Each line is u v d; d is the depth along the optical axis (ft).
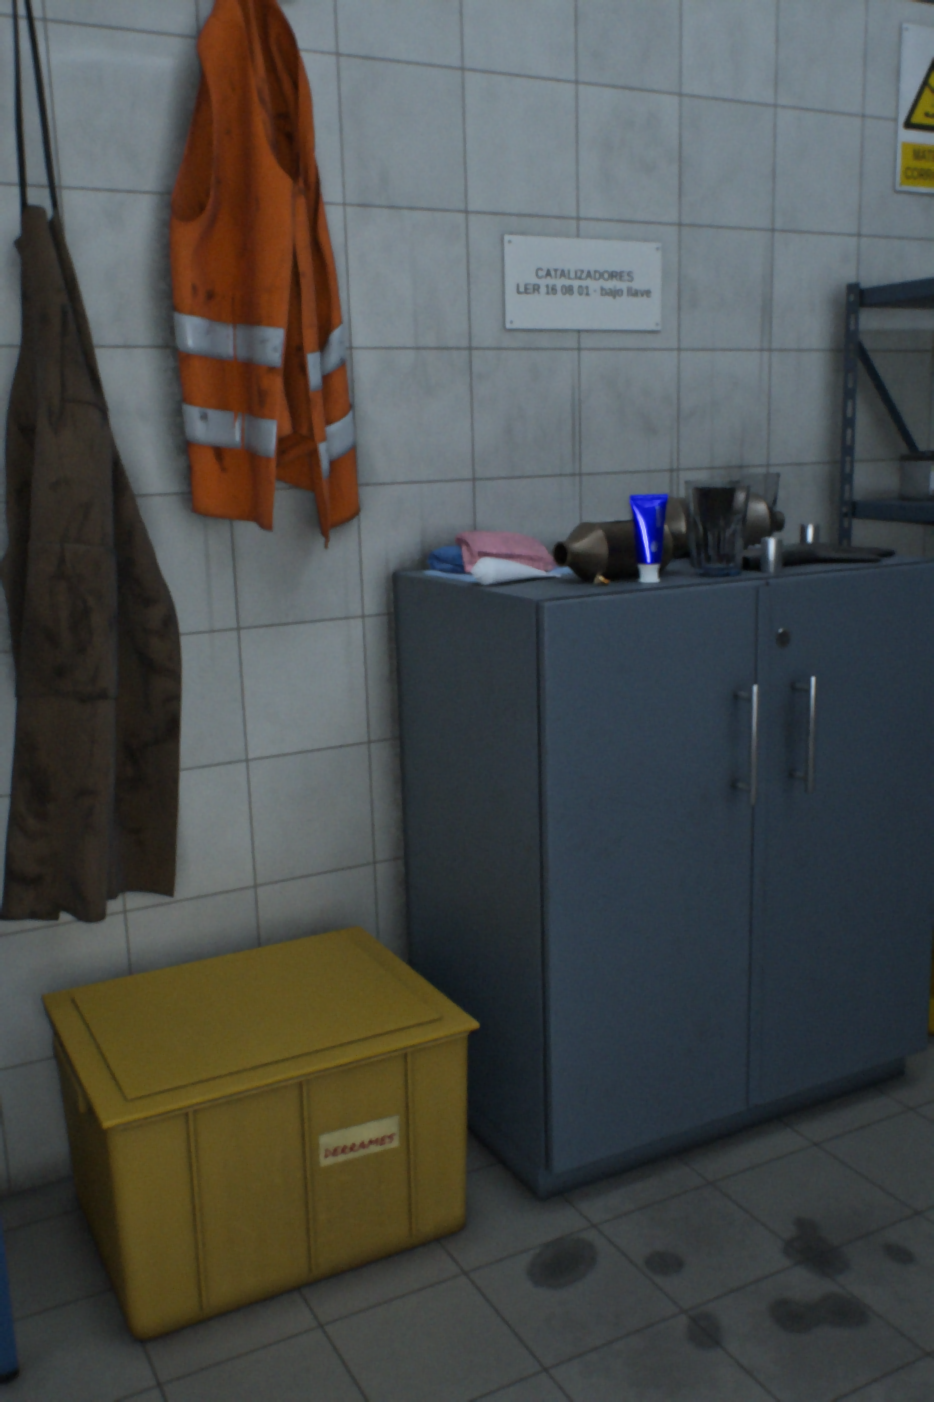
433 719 6.215
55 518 5.286
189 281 5.506
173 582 5.922
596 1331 5.014
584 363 6.749
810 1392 4.664
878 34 7.281
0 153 5.274
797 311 7.352
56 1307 5.248
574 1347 4.930
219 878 6.285
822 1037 6.362
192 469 5.766
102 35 5.378
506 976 5.857
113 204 5.514
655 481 7.093
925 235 7.707
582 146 6.523
